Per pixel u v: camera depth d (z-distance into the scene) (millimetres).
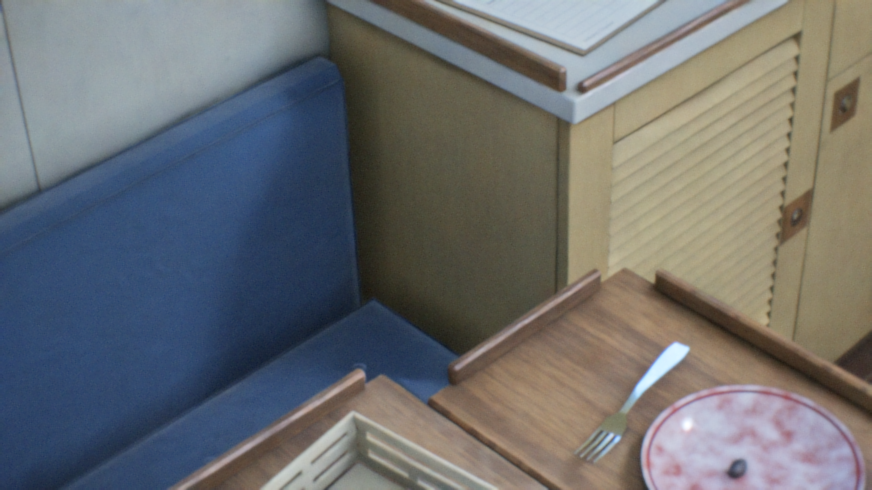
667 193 1890
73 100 1704
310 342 1997
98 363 1784
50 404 1754
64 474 1821
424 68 1827
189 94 1826
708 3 1798
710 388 1499
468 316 1995
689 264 2008
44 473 1795
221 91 1861
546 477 1408
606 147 1745
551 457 1429
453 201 1905
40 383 1730
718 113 1899
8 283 1638
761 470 1398
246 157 1820
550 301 1575
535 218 1795
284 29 1892
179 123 1805
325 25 1940
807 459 1407
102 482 1795
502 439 1450
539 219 1790
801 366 1506
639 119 1770
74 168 1746
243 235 1872
